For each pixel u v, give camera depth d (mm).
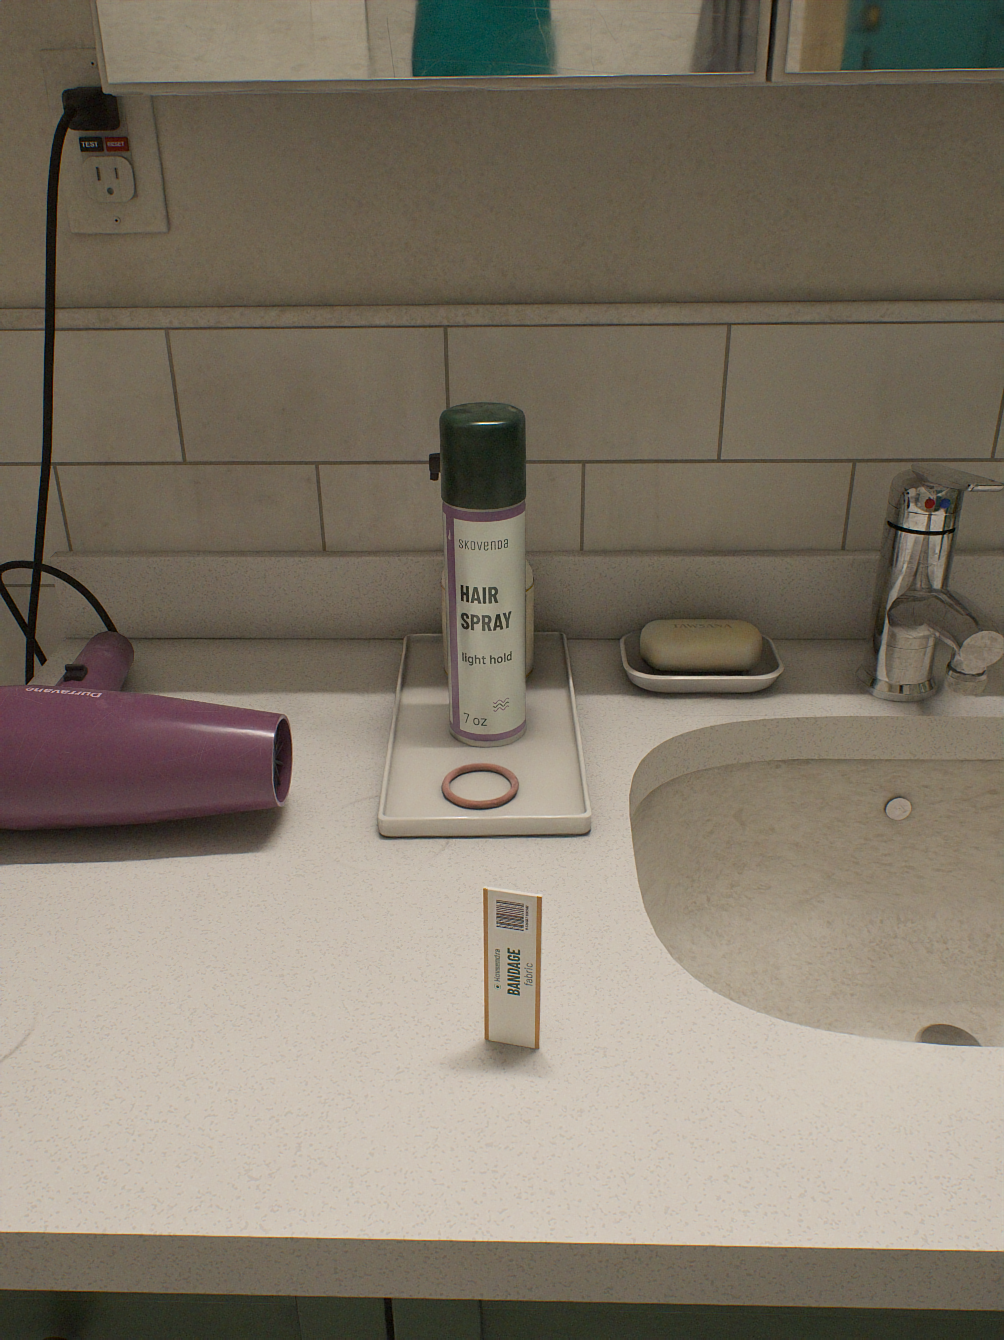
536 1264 445
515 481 681
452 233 795
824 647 889
